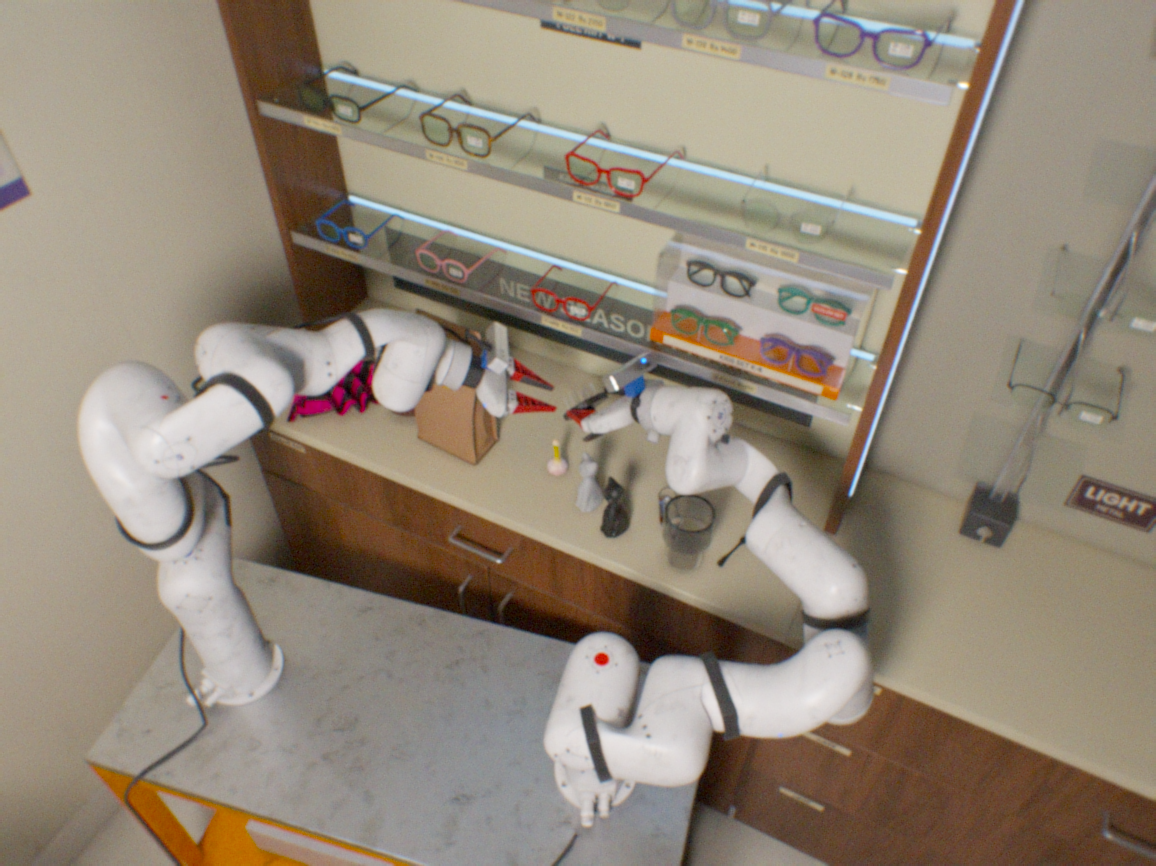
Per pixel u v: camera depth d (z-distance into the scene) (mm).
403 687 1445
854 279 1196
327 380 1170
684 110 1343
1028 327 1314
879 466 1612
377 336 1191
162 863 1895
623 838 1283
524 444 1658
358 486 1715
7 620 1551
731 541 1505
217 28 1528
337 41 1560
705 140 1359
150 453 999
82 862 1895
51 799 1792
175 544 1163
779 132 1297
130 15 1378
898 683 1327
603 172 1287
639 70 1335
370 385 1750
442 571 1778
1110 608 1423
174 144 1528
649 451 1650
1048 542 1515
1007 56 1102
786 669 1057
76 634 1702
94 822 1916
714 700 1070
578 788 1288
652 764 1036
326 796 1319
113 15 1354
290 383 1071
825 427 1612
